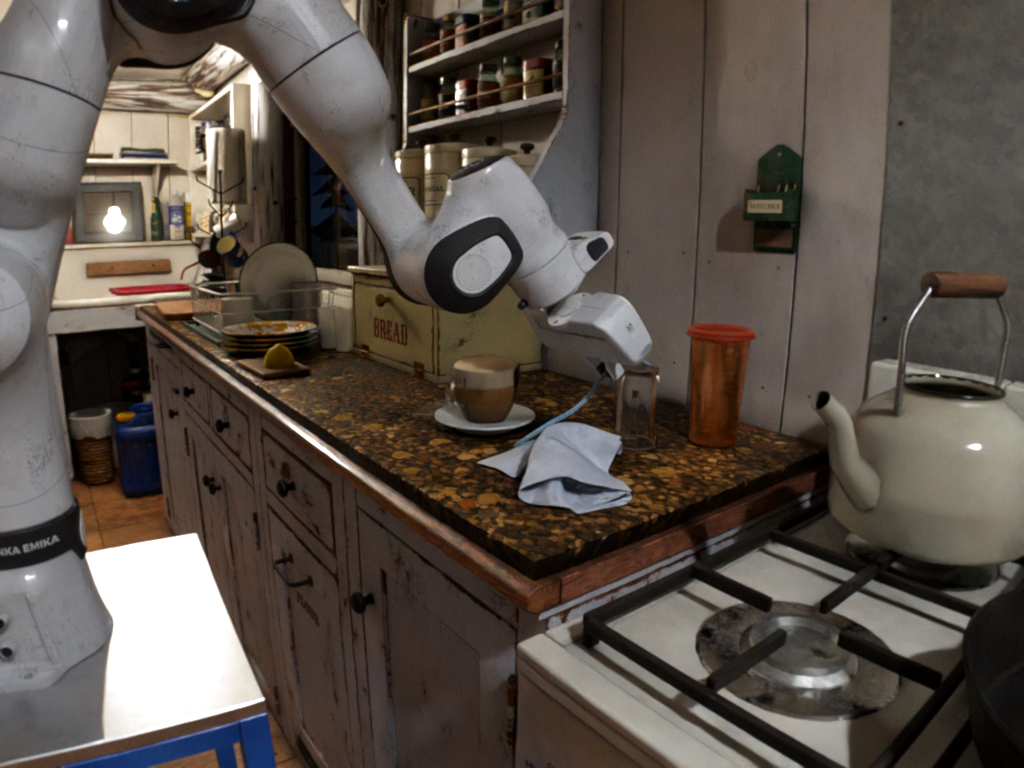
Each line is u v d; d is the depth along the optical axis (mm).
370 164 730
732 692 413
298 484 1126
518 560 599
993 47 662
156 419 2541
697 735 376
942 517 495
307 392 1162
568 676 428
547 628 599
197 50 574
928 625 477
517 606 613
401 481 771
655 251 1123
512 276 734
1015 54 644
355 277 1482
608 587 640
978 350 730
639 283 1161
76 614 567
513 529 642
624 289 1191
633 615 508
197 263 3274
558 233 757
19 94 466
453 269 689
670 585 511
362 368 1370
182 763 1391
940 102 724
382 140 714
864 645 407
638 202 1140
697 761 349
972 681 287
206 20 507
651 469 810
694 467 818
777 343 958
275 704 1533
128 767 482
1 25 467
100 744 465
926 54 727
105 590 689
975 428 500
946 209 740
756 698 404
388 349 1388
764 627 472
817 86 853
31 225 536
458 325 1246
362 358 1475
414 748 899
